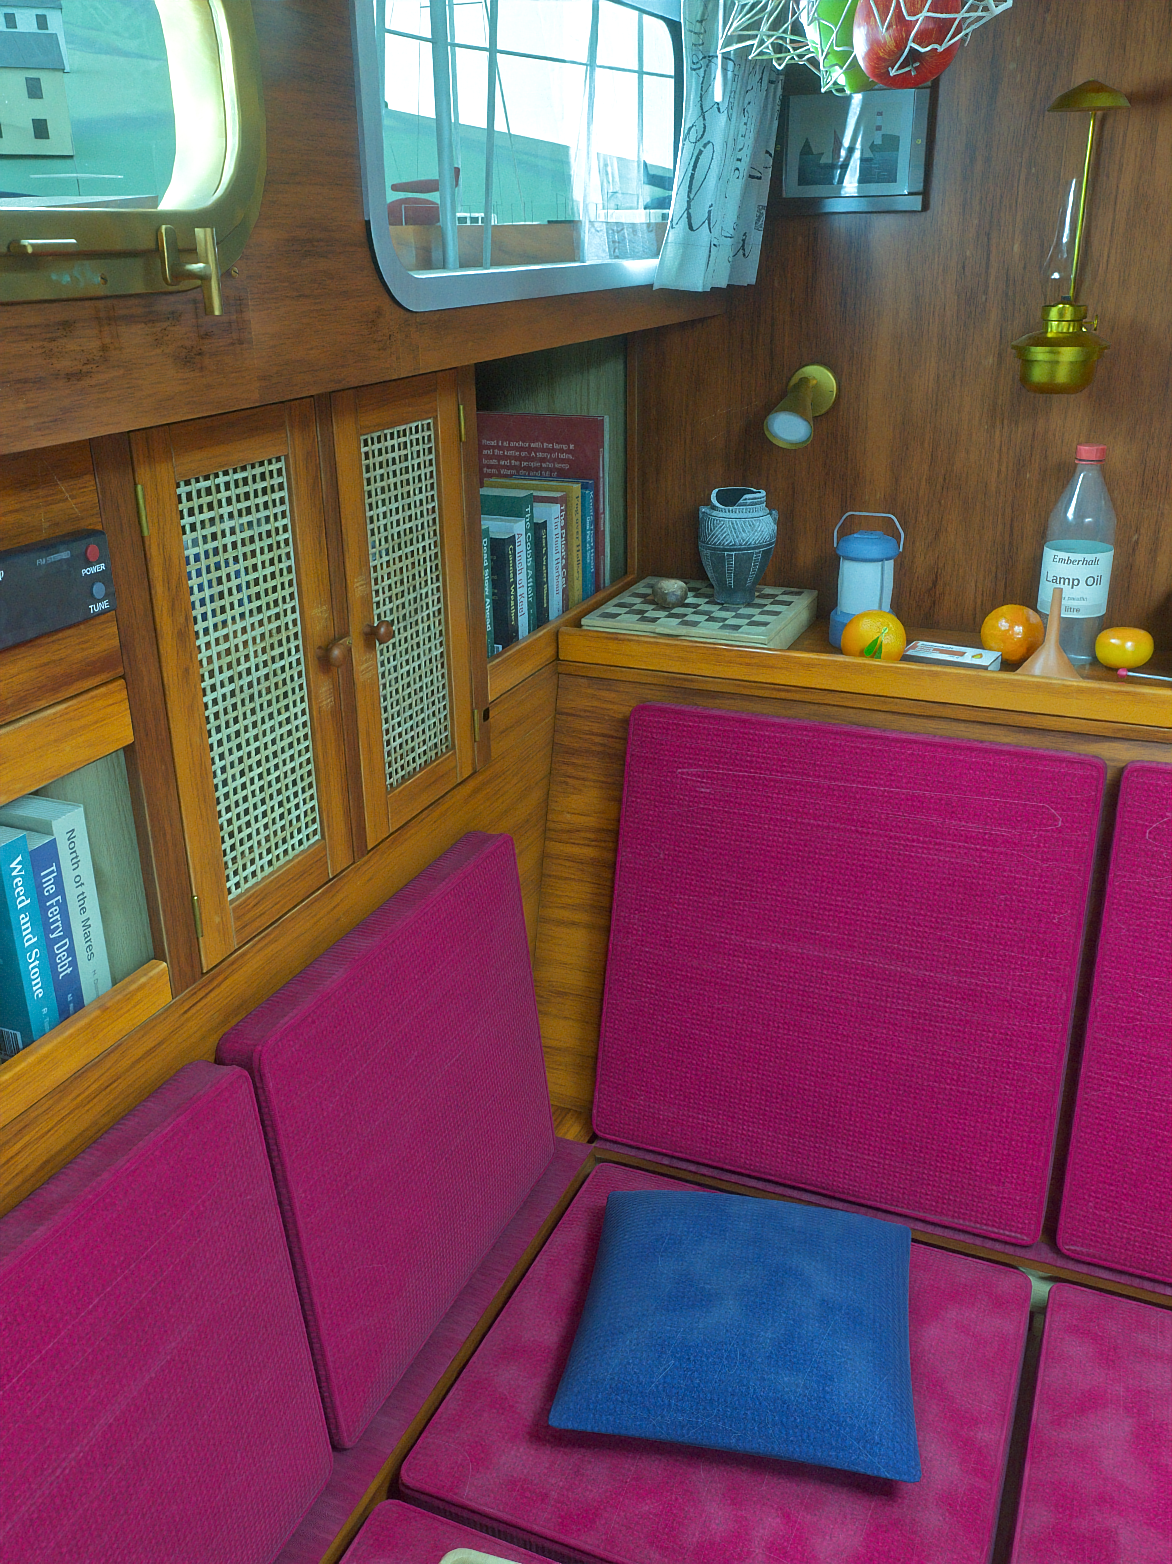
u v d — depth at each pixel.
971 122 1.688
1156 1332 1.497
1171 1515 1.281
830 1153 1.677
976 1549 1.265
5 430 0.762
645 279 1.586
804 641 1.873
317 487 1.252
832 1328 1.357
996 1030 1.583
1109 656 1.706
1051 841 1.543
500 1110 1.591
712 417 1.943
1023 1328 1.513
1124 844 1.518
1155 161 1.627
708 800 1.688
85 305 0.805
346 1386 1.339
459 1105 1.495
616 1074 1.781
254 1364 1.191
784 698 1.700
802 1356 1.328
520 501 1.732
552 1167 1.761
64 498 0.970
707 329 1.902
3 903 1.012
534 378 2.012
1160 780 1.497
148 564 1.060
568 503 1.862
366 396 1.308
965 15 0.922
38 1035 1.058
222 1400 1.147
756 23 1.532
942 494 1.855
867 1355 1.340
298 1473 1.264
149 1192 1.068
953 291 1.761
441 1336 1.497
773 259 1.835
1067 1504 1.302
